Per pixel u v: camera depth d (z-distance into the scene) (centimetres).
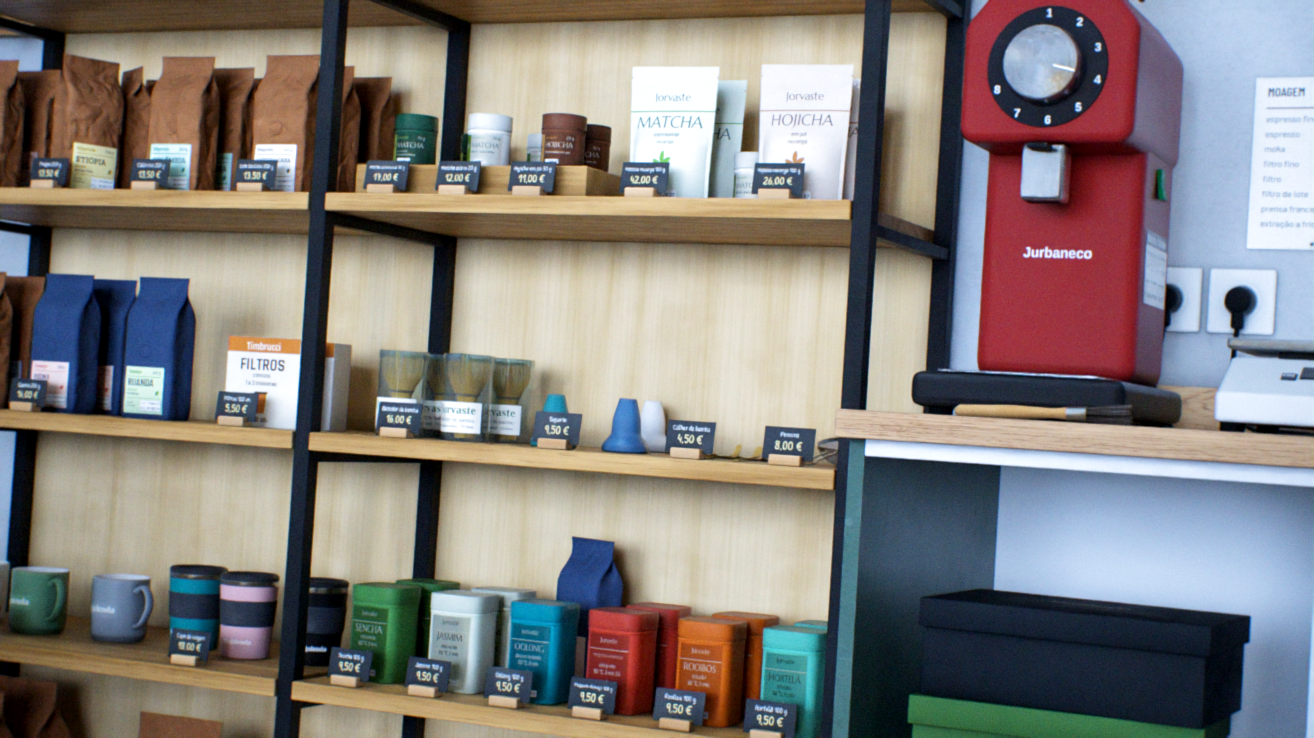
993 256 242.9
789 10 281.0
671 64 292.1
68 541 333.0
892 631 230.8
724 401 286.0
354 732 308.5
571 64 298.9
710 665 254.7
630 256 293.3
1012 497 268.2
